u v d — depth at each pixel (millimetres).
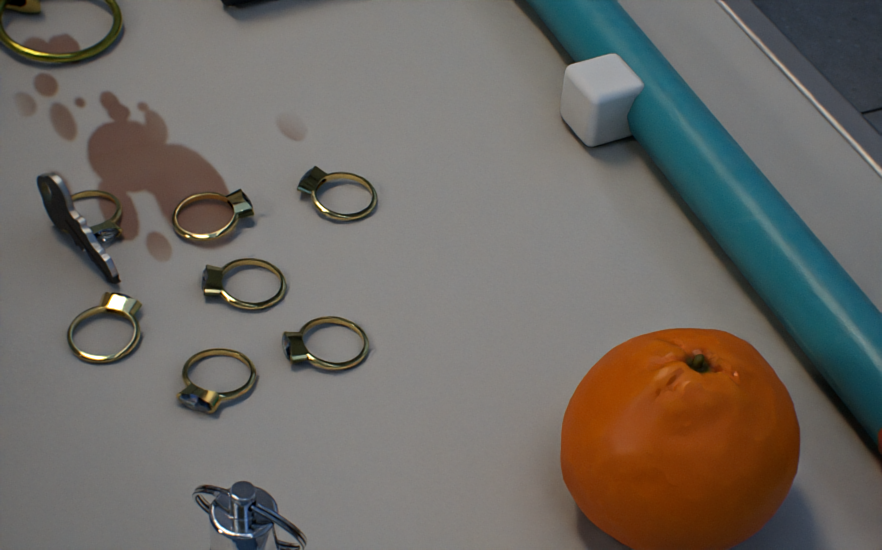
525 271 524
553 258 528
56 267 515
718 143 535
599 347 503
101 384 483
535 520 458
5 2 593
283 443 472
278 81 582
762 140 573
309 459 468
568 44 586
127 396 481
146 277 514
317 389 486
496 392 489
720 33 613
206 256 521
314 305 509
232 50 592
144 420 475
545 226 538
